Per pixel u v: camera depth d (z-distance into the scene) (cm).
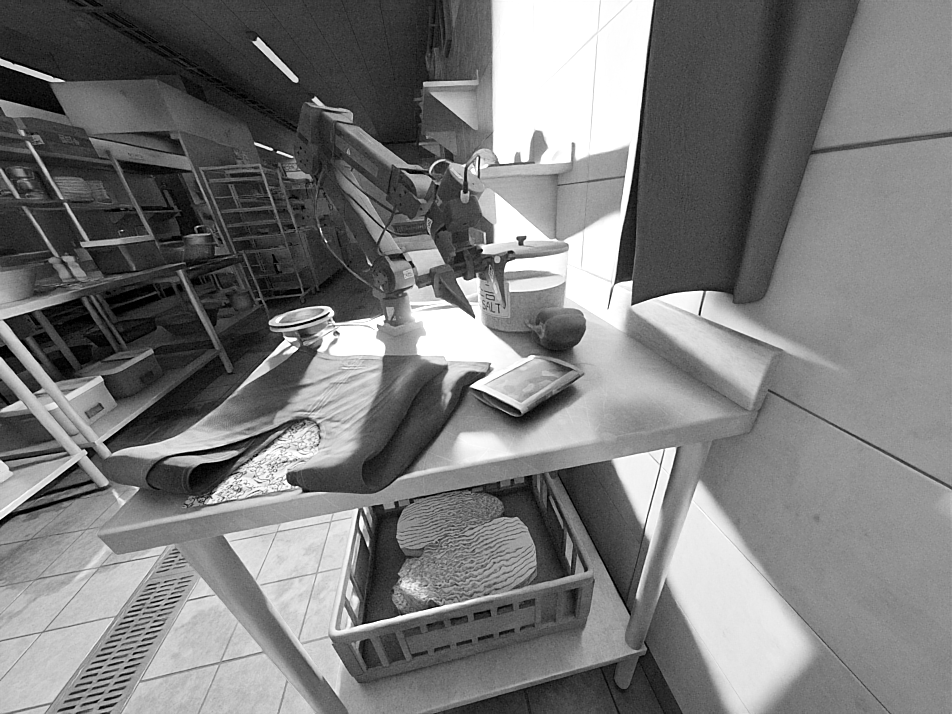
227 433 39.1
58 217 456.0
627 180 37.3
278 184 584.8
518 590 62.4
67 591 111.3
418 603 64.2
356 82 436.1
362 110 563.3
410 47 350.9
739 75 33.5
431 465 34.0
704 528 54.1
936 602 28.0
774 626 43.9
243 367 266.9
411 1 271.4
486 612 68.9
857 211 29.4
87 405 162.6
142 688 86.4
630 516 77.6
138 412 173.9
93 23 266.5
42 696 86.4
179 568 115.8
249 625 41.9
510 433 37.7
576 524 95.7
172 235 653.8
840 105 29.4
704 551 54.9
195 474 34.9
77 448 143.6
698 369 44.5
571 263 89.1
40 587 113.2
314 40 320.6
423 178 52.8
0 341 179.0
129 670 90.2
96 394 167.7
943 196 24.4
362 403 44.3
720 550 51.4
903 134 26.0
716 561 52.5
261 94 451.4
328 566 112.5
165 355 239.4
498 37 122.7
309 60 362.0
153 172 616.9
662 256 43.5
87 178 504.5
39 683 89.0
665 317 49.4
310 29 300.7
